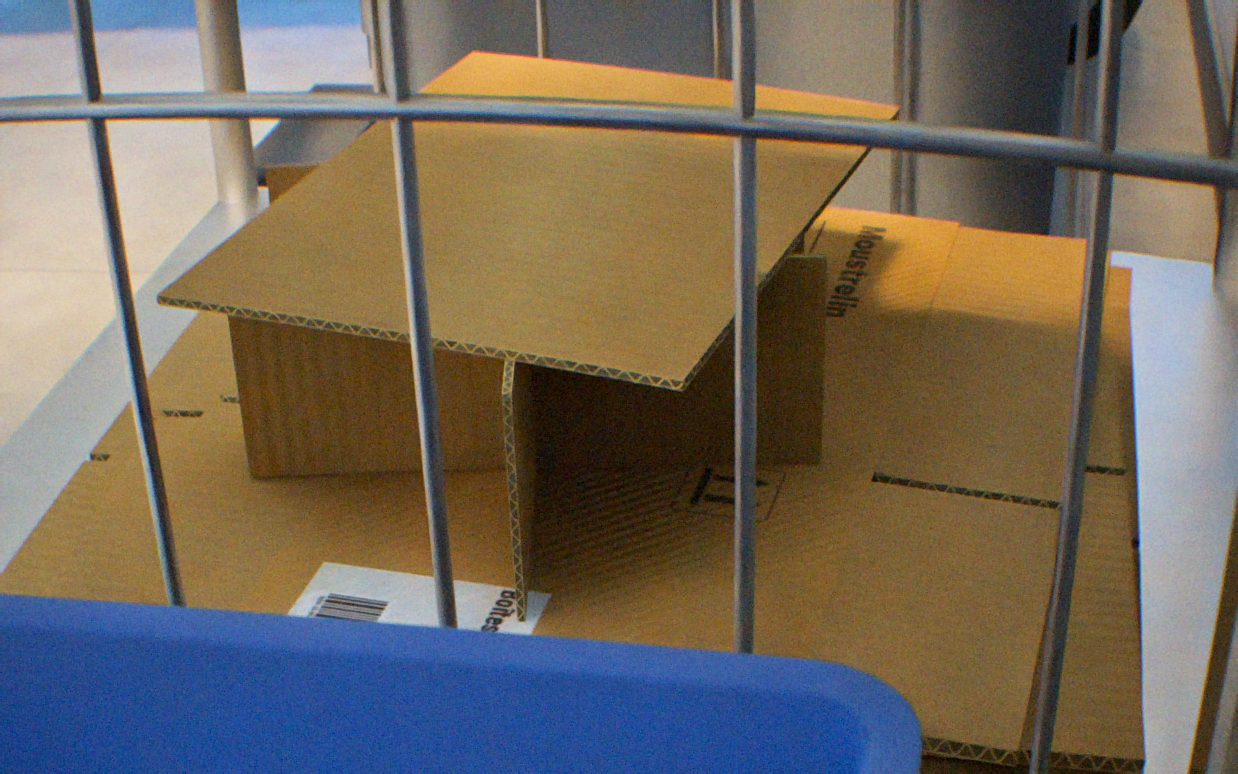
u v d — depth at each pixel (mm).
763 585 704
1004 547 719
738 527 560
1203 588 750
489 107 492
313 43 1729
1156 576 757
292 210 743
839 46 995
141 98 511
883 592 700
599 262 697
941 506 741
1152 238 1361
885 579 706
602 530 734
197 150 1542
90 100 514
